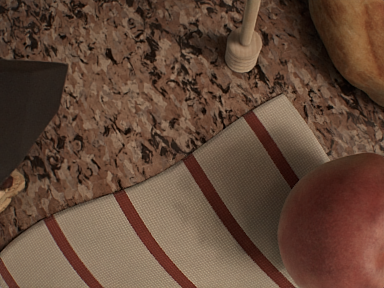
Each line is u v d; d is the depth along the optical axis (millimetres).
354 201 153
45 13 253
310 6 232
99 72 243
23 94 56
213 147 231
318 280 158
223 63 242
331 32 218
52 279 220
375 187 153
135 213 226
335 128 232
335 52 218
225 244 221
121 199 227
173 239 222
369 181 156
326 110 234
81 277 220
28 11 254
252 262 219
